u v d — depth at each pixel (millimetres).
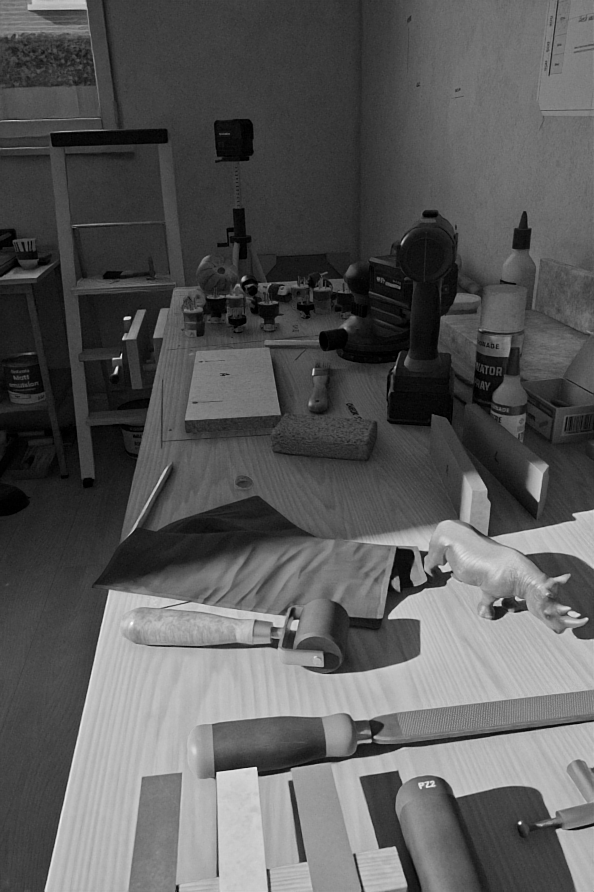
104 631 514
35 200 2750
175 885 317
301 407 923
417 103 2020
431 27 1848
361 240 2936
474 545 511
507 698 443
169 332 1298
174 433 854
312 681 461
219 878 320
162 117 2683
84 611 1900
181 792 386
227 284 1528
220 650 492
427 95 1925
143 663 482
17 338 2966
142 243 2868
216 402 899
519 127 1375
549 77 1239
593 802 362
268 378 982
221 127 2228
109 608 539
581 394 831
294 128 2758
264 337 1247
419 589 550
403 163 2214
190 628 481
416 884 335
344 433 769
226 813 350
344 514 661
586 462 748
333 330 1089
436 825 330
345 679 462
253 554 582
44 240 2816
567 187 1208
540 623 508
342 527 640
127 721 434
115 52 2574
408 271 740
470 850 321
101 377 3084
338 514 662
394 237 2394
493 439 715
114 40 2557
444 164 1829
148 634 485
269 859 349
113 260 2882
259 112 2718
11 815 1330
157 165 2752
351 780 390
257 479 734
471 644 490
